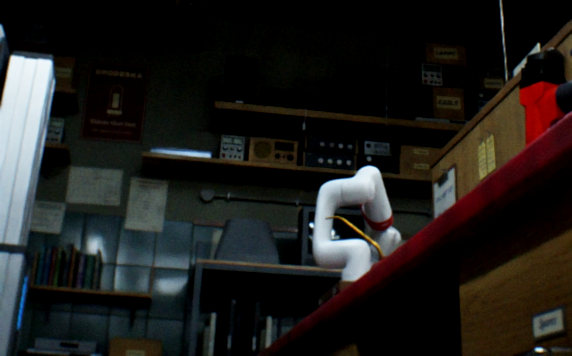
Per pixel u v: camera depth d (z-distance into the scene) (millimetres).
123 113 4920
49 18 5095
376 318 1574
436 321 1595
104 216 4633
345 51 5413
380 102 5025
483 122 2596
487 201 911
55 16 5109
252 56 5262
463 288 1042
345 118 4798
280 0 5113
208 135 4971
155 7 5227
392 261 1250
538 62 1196
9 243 1657
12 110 1779
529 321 848
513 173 851
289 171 4740
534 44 5281
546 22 5143
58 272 4281
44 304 4357
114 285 4477
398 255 1223
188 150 4650
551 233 826
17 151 1746
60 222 4564
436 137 5076
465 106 5393
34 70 1833
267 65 5255
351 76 5062
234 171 4765
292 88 5220
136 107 4953
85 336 4328
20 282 1629
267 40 5334
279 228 4796
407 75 5143
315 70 5308
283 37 5367
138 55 5107
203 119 5010
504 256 931
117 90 4976
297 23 5375
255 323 3963
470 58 5582
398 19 5296
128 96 4974
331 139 4834
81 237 4556
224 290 4588
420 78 5126
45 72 1834
